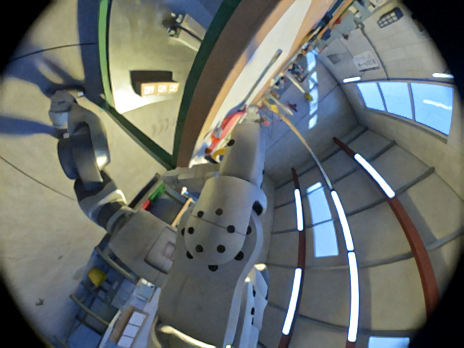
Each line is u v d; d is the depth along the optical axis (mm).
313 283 914
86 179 74
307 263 1387
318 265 1130
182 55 348
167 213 1933
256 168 74
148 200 1402
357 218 917
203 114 125
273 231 3182
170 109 908
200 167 106
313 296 689
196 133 153
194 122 139
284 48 92
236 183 61
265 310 1075
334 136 2215
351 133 1663
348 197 1338
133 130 299
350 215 1109
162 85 398
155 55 226
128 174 859
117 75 157
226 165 79
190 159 207
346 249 816
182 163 228
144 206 1259
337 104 1503
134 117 543
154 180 1664
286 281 1433
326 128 2236
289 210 3155
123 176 782
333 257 963
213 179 69
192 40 253
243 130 88
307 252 1596
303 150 3271
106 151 110
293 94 2108
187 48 317
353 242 759
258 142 77
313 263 1263
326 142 2540
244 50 51
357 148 1385
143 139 313
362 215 830
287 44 80
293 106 743
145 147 317
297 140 3139
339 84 1023
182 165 234
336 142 2211
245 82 127
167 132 1188
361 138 1262
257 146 76
